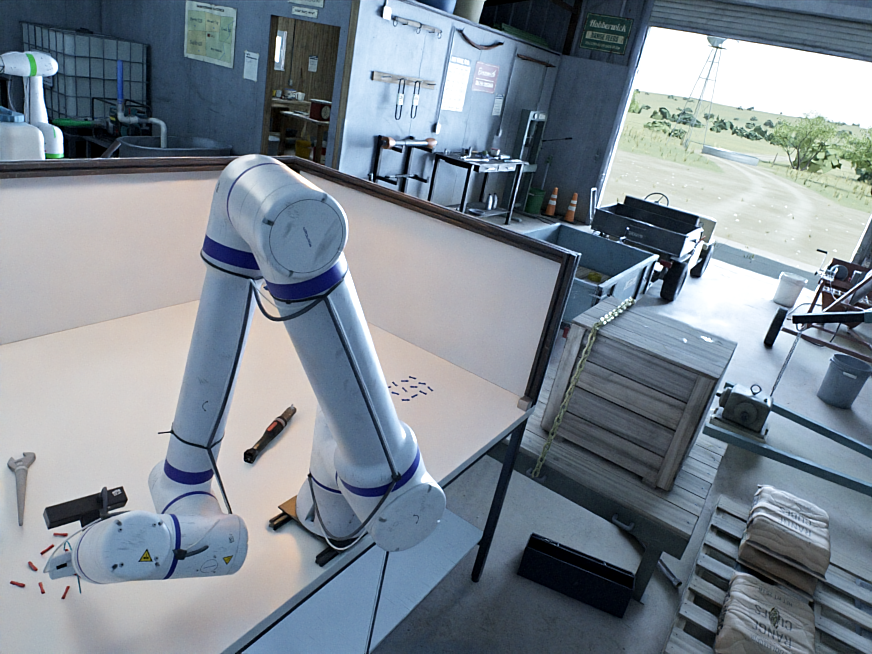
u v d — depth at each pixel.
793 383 5.008
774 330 5.601
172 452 0.993
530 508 2.860
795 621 2.173
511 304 2.030
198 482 1.015
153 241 2.053
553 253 1.867
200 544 0.920
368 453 1.004
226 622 1.080
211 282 0.902
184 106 7.157
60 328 1.890
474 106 7.676
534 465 2.565
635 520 2.358
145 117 6.238
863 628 2.421
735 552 2.652
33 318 1.806
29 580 1.072
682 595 2.485
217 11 6.455
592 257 5.453
